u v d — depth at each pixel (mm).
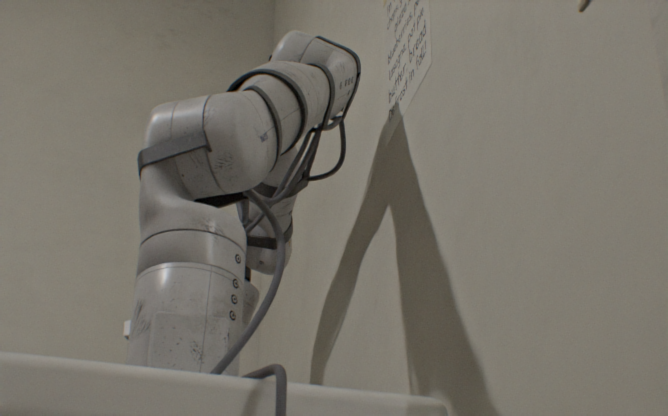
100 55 2463
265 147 994
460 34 1189
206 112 967
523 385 893
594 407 768
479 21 1132
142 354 864
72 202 2263
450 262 1115
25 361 693
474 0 1158
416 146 1295
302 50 1362
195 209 922
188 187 983
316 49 1366
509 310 945
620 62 804
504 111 1024
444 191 1167
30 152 2296
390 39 1487
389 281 1327
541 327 875
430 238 1192
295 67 1203
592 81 846
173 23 2561
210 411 706
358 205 1537
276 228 949
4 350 2072
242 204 1050
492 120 1053
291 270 1967
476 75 1117
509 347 933
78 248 2215
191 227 912
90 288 2179
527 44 991
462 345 1047
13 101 2346
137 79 2456
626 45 798
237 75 2533
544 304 875
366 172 1519
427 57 1299
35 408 679
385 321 1320
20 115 2334
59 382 691
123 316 2167
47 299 2144
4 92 2352
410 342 1210
